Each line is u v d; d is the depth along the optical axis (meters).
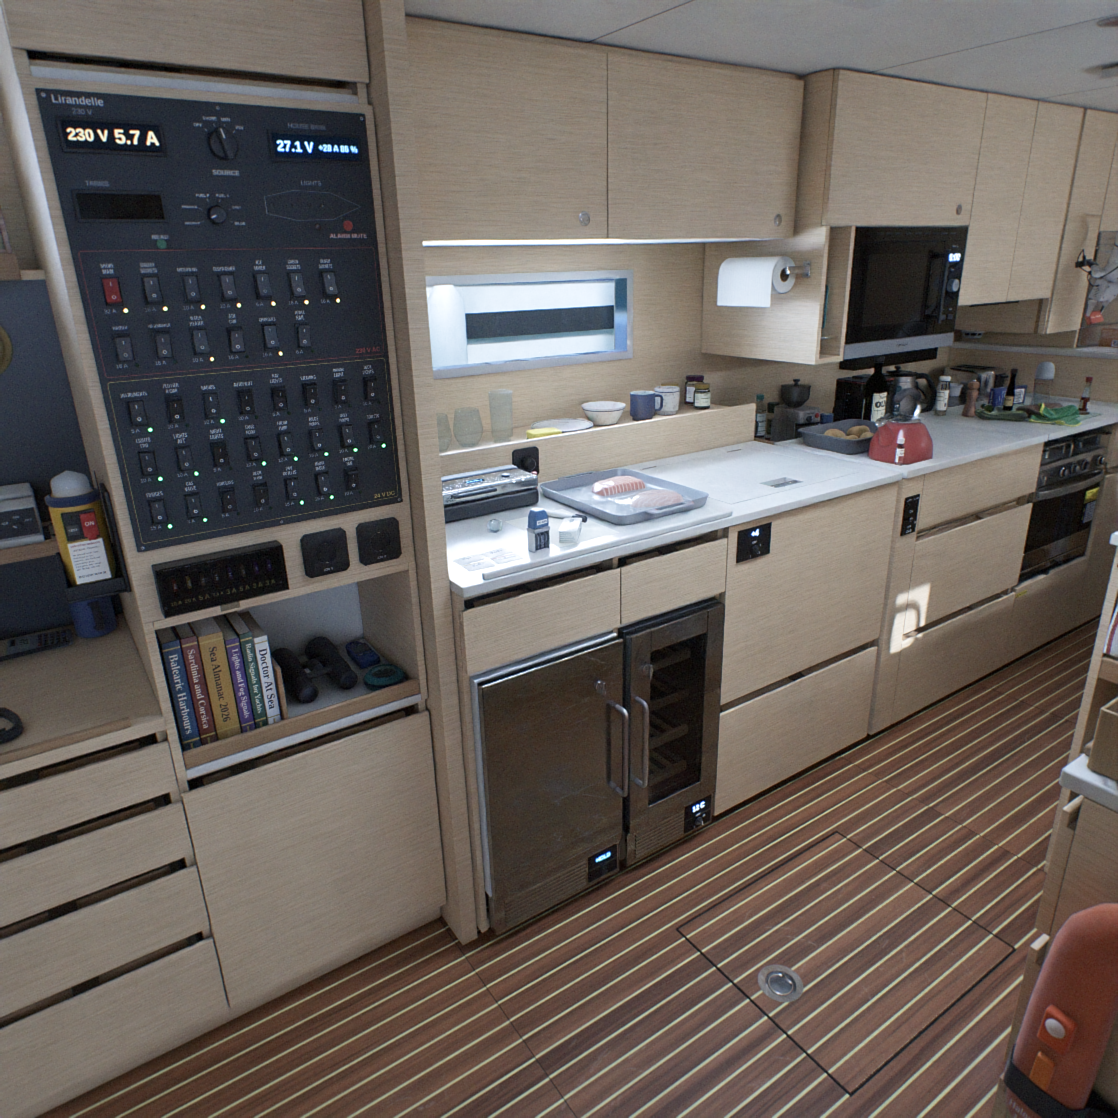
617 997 1.728
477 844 1.782
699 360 2.877
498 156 1.819
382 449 1.477
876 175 2.394
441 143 1.738
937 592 2.584
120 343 1.187
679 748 2.204
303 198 1.284
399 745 1.687
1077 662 3.078
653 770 2.171
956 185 2.621
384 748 1.668
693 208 2.169
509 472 2.054
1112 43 2.031
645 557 1.850
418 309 1.387
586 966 1.806
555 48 1.825
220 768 1.498
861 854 2.121
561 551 1.717
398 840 1.755
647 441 2.449
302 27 1.223
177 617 1.359
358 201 1.333
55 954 1.399
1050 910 1.040
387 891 1.776
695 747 2.142
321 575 1.475
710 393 2.729
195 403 1.278
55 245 1.137
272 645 1.816
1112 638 1.731
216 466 1.319
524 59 1.791
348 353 1.393
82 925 1.412
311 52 1.239
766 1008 1.693
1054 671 3.017
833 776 2.442
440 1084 1.554
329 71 1.261
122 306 1.185
